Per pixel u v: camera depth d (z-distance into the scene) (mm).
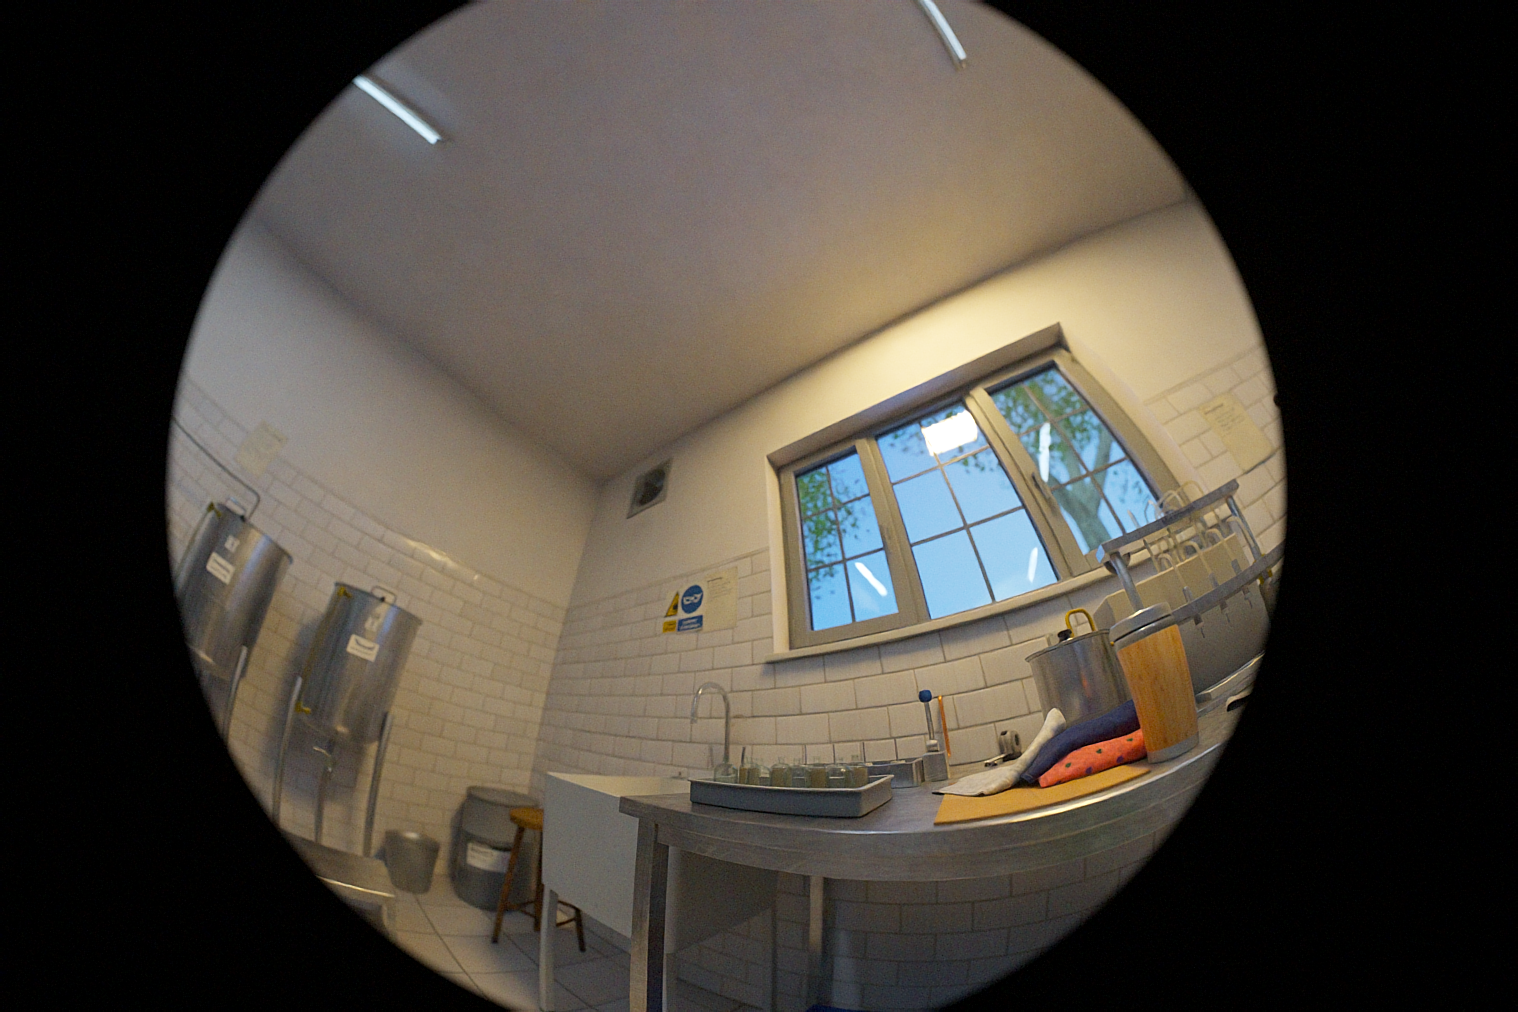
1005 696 768
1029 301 1321
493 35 665
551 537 2532
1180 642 209
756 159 1267
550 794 788
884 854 266
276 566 853
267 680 812
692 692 1418
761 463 1936
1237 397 521
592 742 1590
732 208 1452
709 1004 517
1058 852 180
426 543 1777
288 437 1207
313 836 611
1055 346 1260
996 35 572
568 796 748
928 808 349
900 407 1648
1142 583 506
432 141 978
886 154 1187
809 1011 355
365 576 1427
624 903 505
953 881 559
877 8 637
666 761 1296
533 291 1765
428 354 2036
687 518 2089
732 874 609
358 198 1120
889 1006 355
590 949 786
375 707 975
